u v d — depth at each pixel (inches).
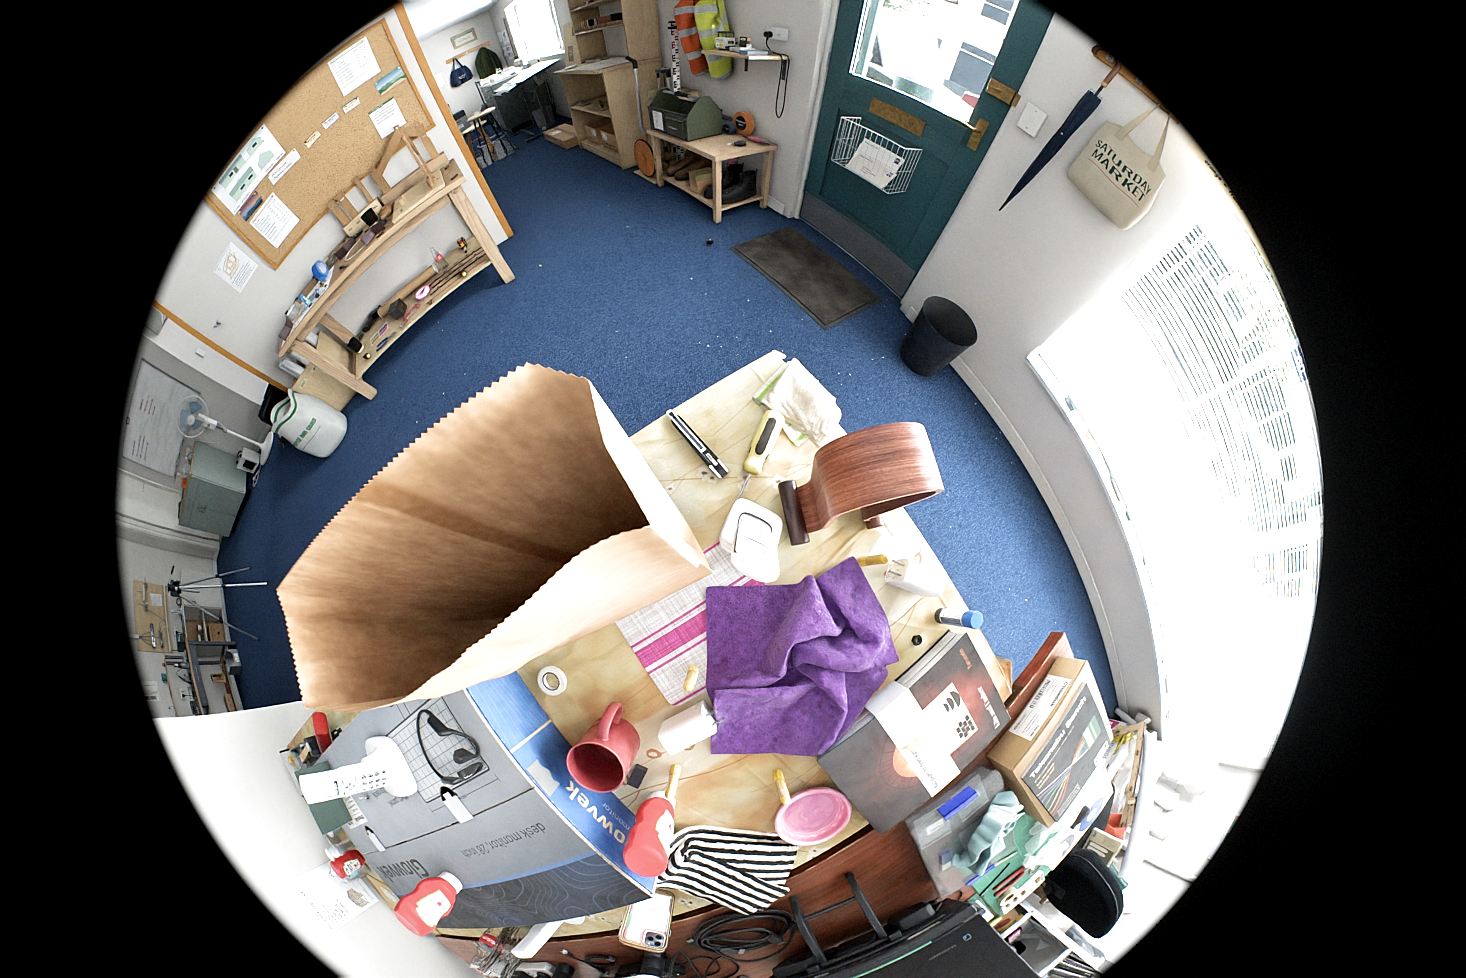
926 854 14.83
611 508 11.82
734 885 14.17
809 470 20.76
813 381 22.01
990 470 51.54
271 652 41.56
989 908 11.90
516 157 78.33
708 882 14.28
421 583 8.90
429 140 26.02
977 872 10.70
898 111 25.60
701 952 12.86
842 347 55.79
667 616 19.09
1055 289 27.84
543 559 12.69
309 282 29.85
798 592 18.89
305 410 39.94
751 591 19.17
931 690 16.25
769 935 11.98
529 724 15.74
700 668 18.52
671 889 14.10
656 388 54.03
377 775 9.96
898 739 15.71
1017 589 47.37
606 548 5.15
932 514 50.02
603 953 12.36
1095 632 44.83
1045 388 39.46
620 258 60.64
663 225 62.92
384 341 49.69
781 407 21.17
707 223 62.92
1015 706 17.10
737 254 60.39
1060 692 14.86
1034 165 16.18
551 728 17.15
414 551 7.34
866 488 11.54
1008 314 38.04
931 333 44.59
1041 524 49.58
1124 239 13.18
